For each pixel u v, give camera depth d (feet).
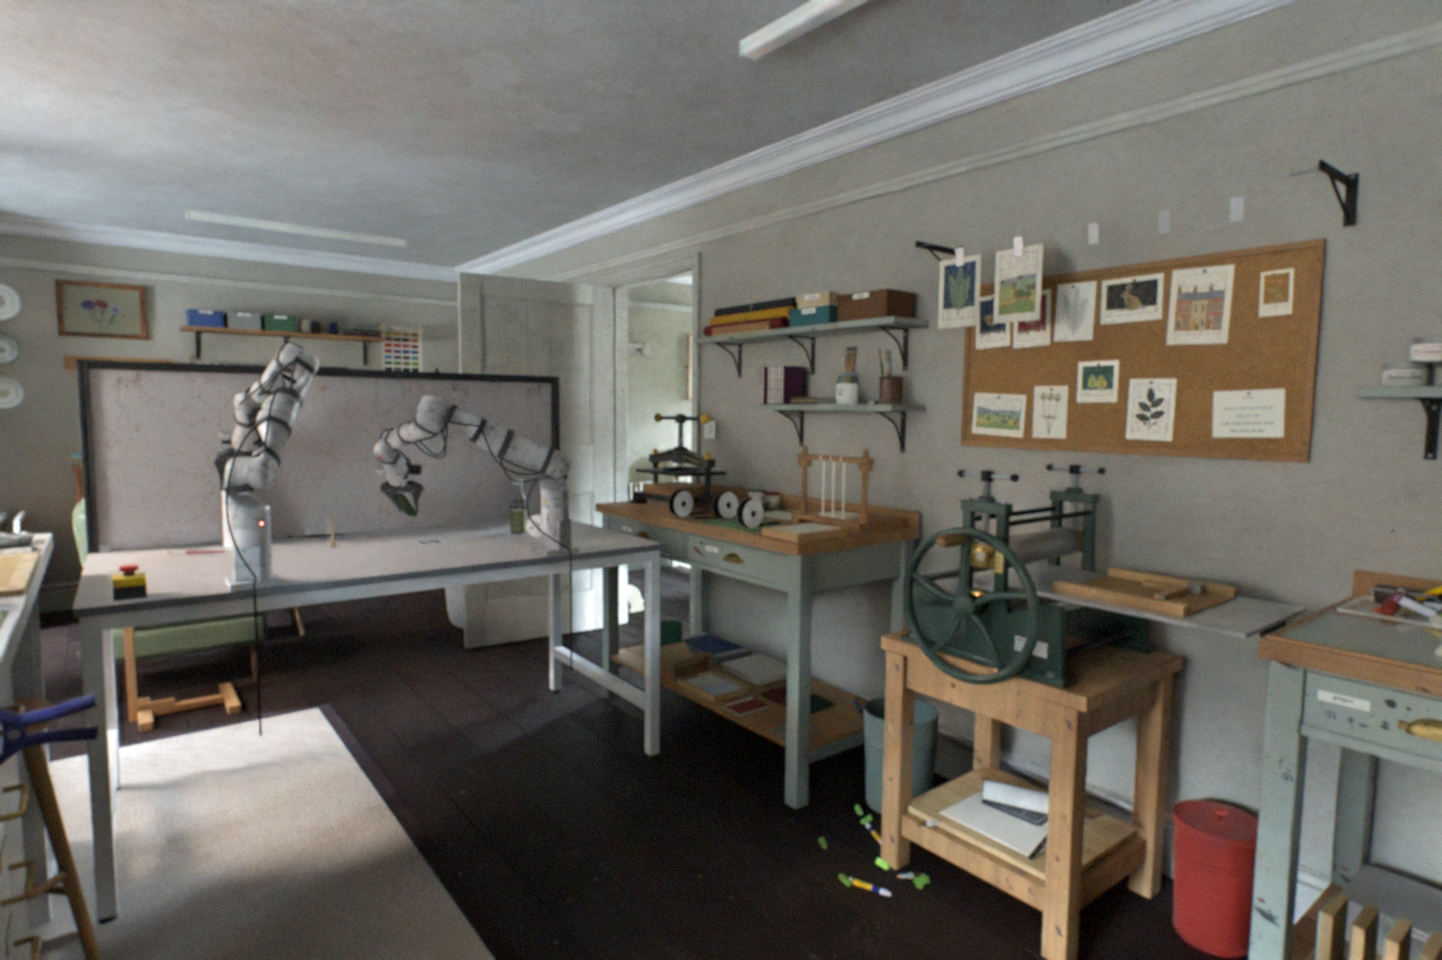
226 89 9.025
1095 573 7.102
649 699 9.531
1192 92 6.845
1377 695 4.502
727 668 10.882
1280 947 4.932
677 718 10.912
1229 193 6.711
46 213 15.021
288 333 17.843
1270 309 6.479
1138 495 7.417
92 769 6.328
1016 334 8.284
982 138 8.542
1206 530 6.970
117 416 8.542
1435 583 5.664
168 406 8.807
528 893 6.945
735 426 12.113
